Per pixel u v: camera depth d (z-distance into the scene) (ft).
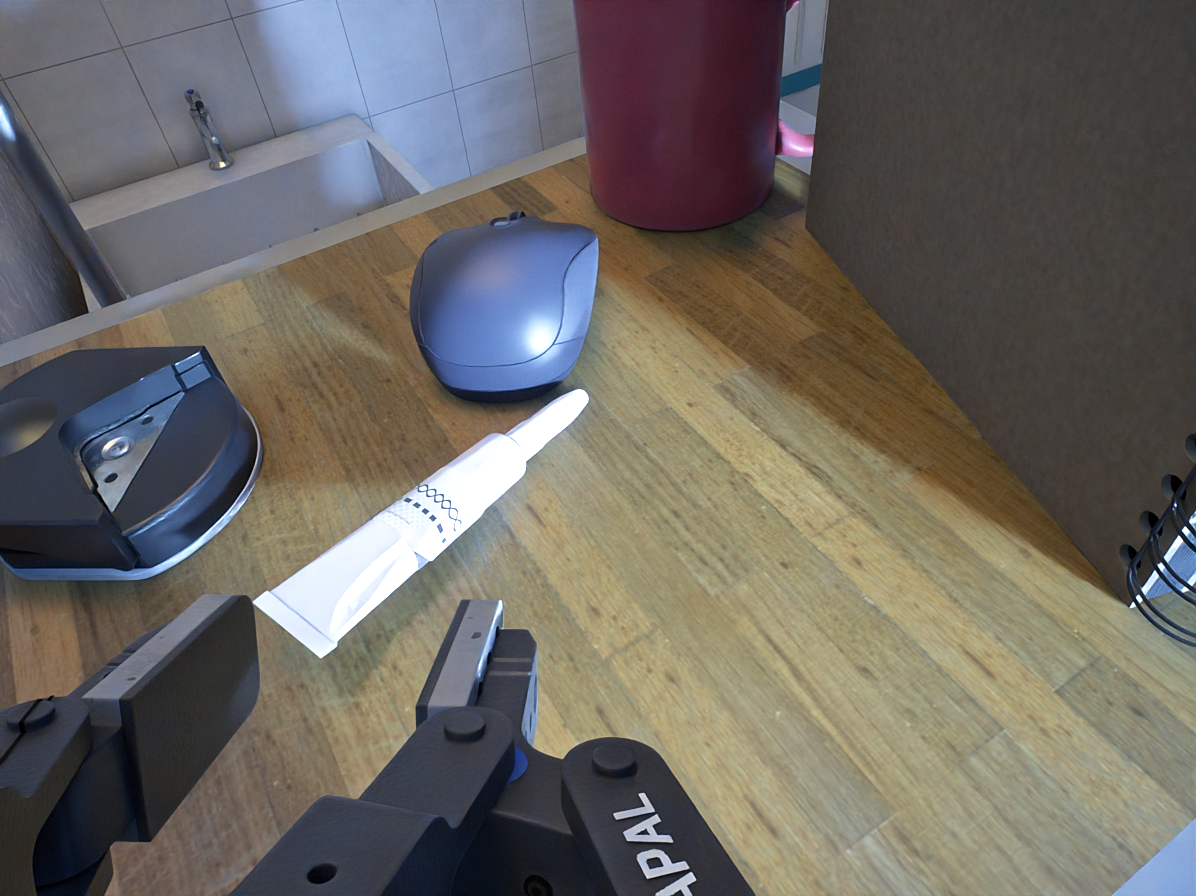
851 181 0.943
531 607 0.715
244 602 0.463
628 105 1.004
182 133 5.259
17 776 0.295
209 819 0.608
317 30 5.321
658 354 0.938
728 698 0.642
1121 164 0.568
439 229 1.168
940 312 0.831
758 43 0.964
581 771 0.304
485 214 1.187
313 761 0.633
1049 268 0.663
